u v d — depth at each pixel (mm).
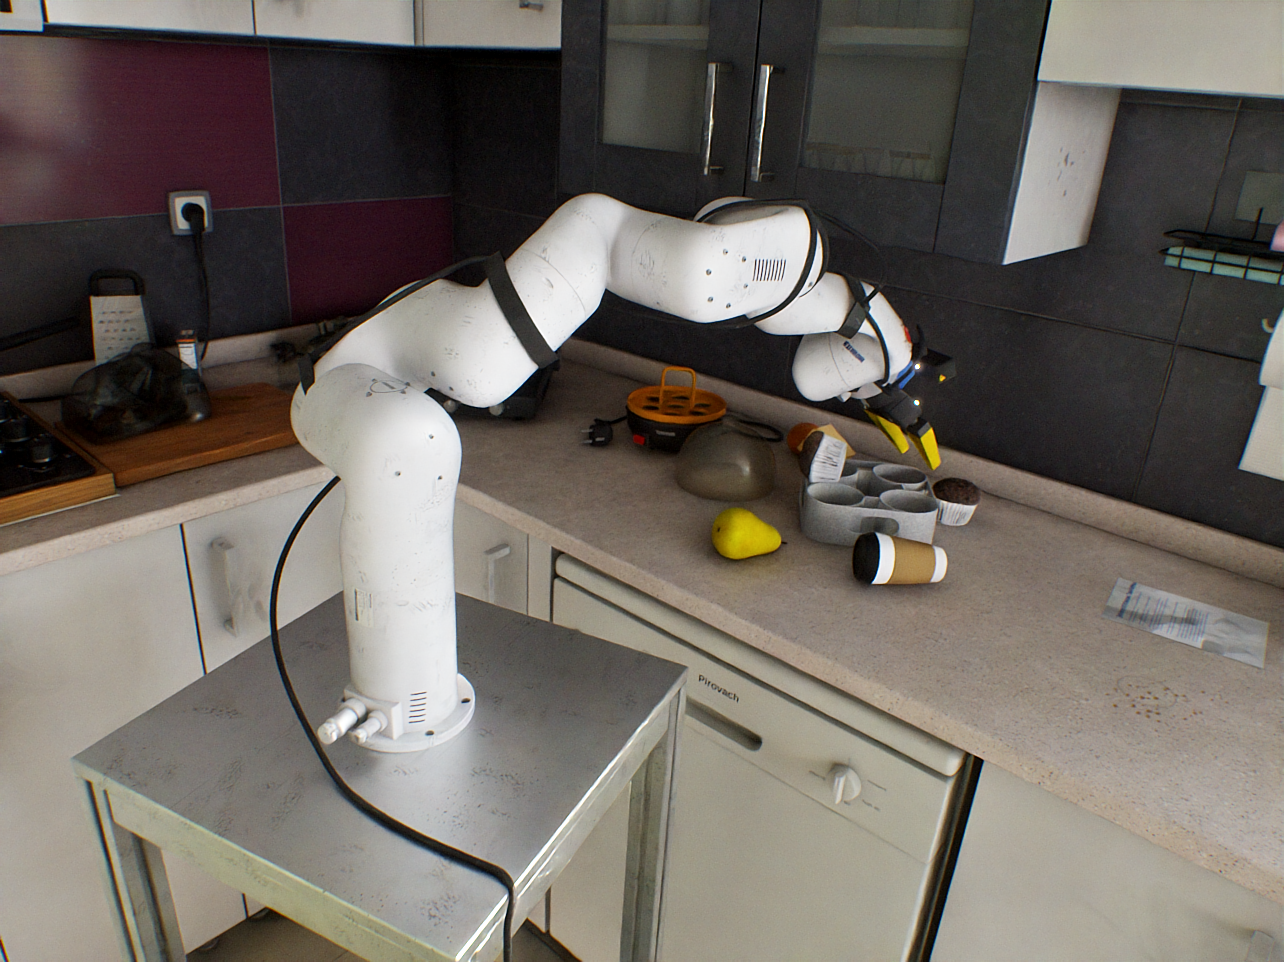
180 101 1657
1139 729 911
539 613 1363
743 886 1212
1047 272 1321
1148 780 840
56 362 1635
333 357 790
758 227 813
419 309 780
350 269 2025
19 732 1201
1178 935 830
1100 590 1176
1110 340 1288
